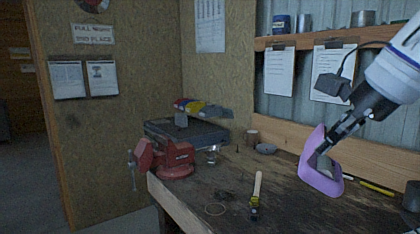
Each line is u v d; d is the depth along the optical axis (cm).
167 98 246.5
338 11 131.3
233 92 188.4
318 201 101.7
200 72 221.5
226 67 190.5
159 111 244.5
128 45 215.5
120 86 218.7
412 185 98.2
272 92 155.8
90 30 196.5
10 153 408.9
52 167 354.7
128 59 217.9
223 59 192.0
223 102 200.7
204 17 202.8
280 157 147.0
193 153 127.9
